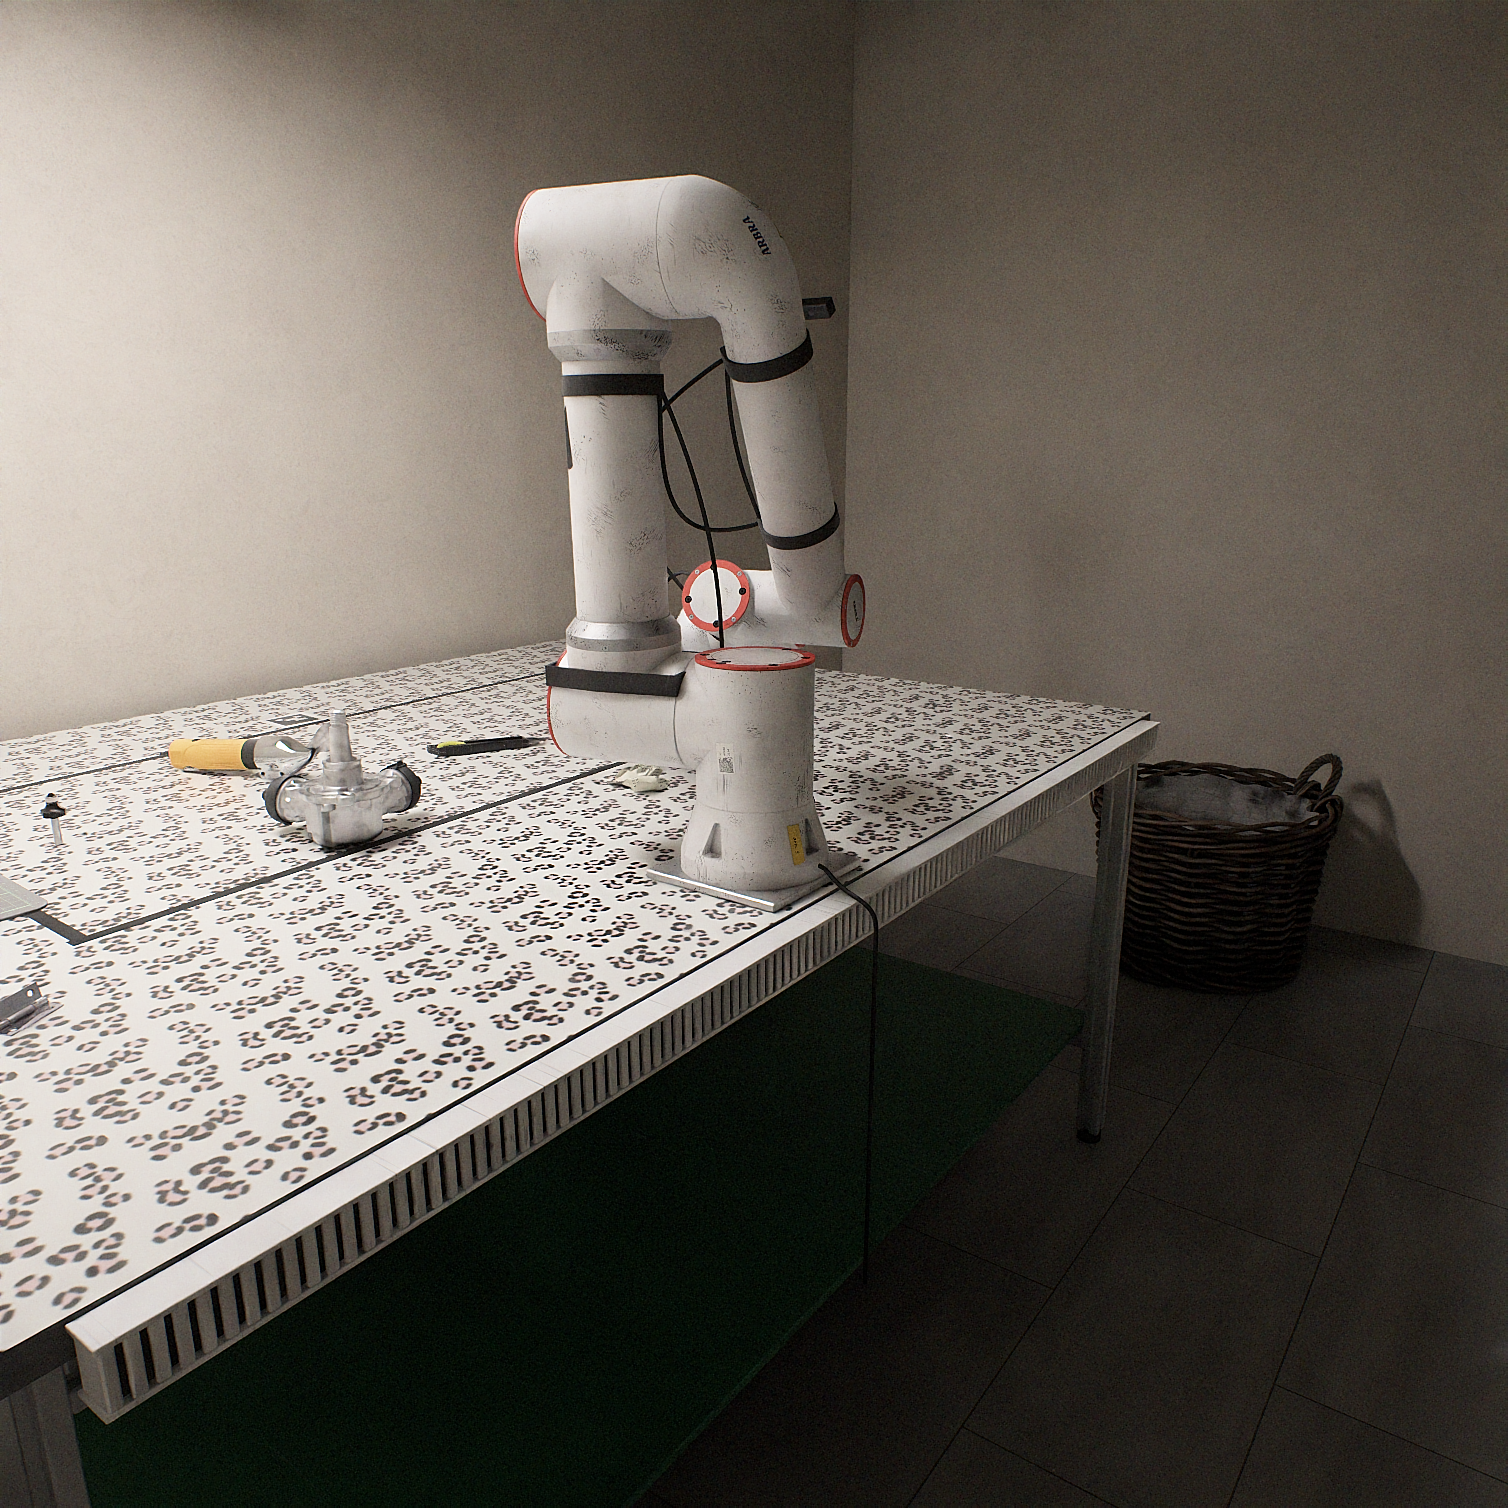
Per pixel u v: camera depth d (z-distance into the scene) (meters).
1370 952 2.828
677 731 1.101
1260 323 2.769
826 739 1.701
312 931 1.029
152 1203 0.658
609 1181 1.573
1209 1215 1.862
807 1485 1.377
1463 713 2.692
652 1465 1.133
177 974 0.945
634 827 1.310
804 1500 1.358
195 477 1.913
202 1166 0.693
